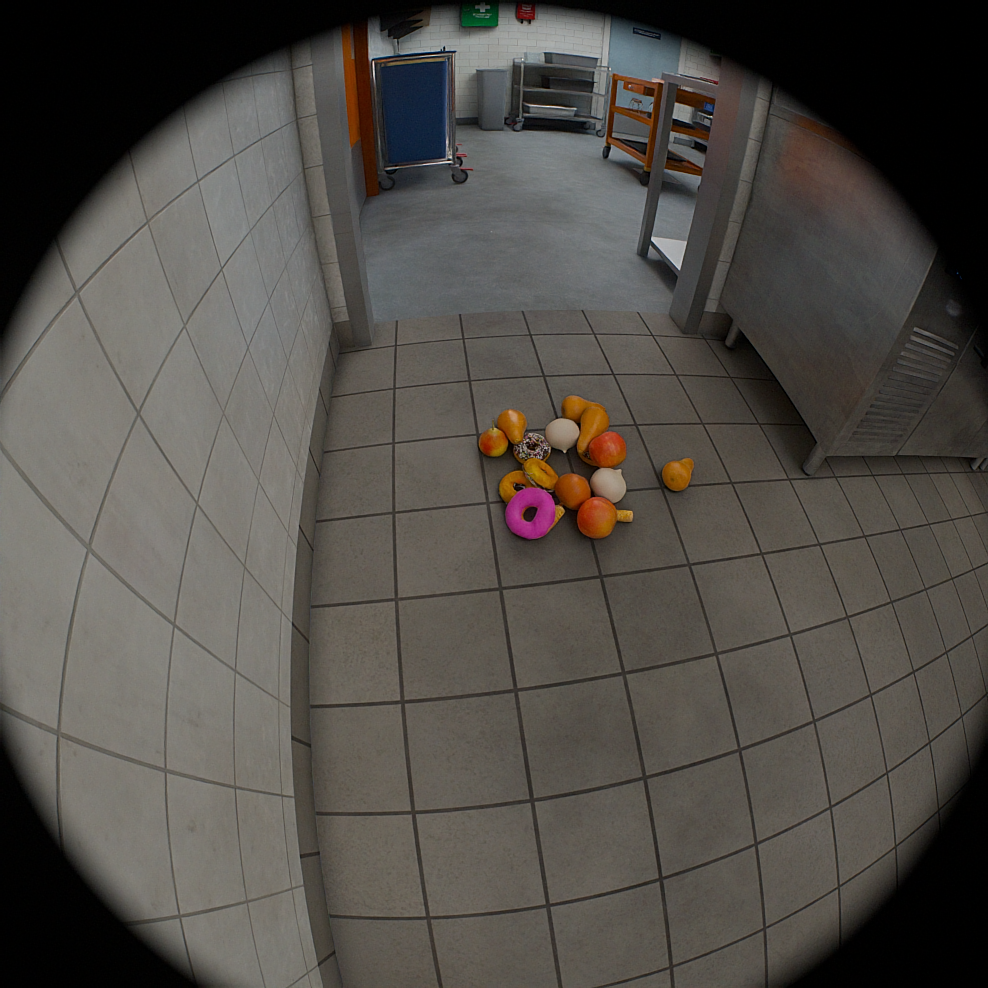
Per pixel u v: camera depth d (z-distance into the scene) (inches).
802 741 29.80
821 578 37.42
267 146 22.67
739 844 26.04
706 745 30.31
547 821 27.89
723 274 47.75
